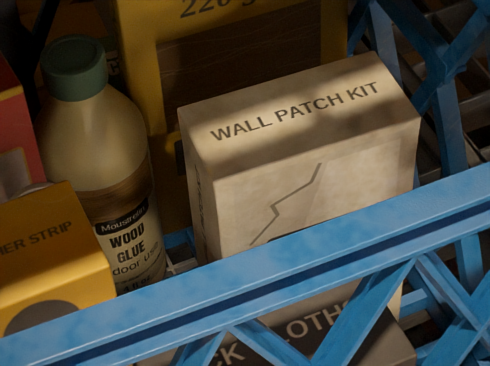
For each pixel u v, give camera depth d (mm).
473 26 427
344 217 330
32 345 304
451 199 333
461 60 451
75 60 476
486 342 405
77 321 309
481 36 429
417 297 571
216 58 529
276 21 527
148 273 564
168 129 550
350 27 551
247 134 443
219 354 434
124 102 506
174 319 325
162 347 319
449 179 338
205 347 334
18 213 347
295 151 436
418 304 572
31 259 335
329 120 446
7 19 509
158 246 563
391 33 531
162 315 309
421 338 751
